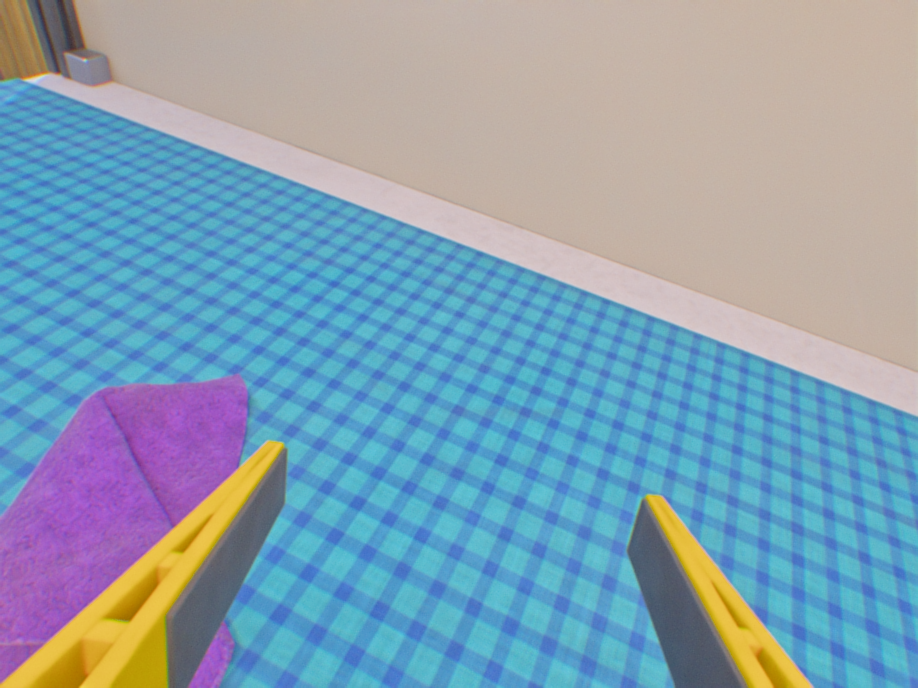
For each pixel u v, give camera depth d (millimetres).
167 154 509
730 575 288
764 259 444
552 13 404
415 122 496
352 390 339
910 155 368
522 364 379
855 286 428
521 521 292
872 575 300
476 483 305
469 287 432
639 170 443
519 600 261
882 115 361
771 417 379
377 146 525
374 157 533
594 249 498
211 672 213
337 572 258
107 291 368
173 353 338
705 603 99
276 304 384
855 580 296
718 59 380
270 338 360
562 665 243
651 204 455
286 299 390
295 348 357
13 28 1367
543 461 322
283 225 455
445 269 445
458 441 323
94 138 510
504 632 250
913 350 438
